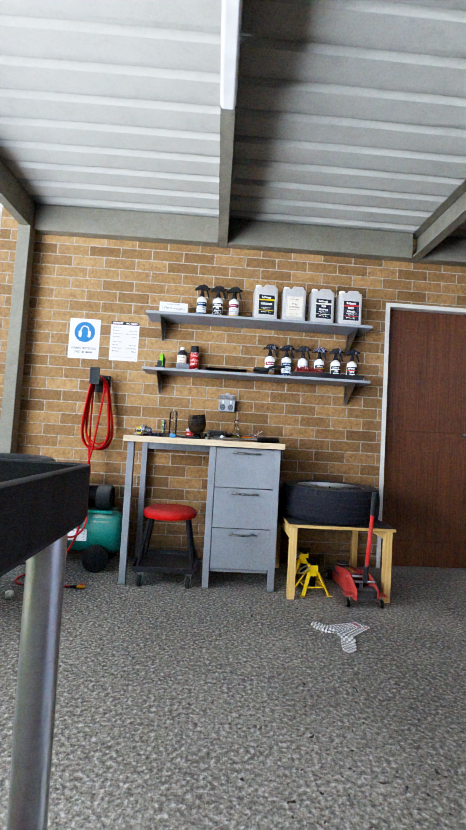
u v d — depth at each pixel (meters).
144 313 3.089
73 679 1.486
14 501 0.177
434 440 3.188
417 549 3.139
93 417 3.034
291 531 2.383
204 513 3.034
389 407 3.185
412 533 3.136
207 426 3.067
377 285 3.179
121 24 1.669
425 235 3.072
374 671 1.654
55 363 3.041
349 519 2.386
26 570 0.263
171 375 3.074
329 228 3.102
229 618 2.068
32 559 0.260
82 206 3.030
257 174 2.548
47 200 2.979
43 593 0.259
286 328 3.055
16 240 3.075
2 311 3.044
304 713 1.373
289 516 2.592
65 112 2.125
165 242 3.104
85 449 3.019
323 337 3.139
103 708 1.340
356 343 3.148
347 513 2.383
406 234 3.127
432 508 3.152
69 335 3.054
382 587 2.405
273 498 2.493
